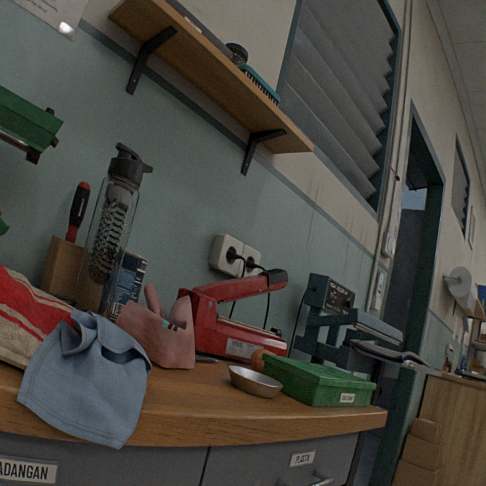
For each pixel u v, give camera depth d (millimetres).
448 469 2348
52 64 645
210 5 911
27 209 642
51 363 273
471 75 2721
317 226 1337
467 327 2633
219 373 588
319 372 615
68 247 613
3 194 605
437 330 2824
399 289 4473
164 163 862
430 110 2280
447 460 2376
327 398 588
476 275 4254
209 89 896
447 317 3076
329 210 1388
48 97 649
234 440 382
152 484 346
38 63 624
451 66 2692
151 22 698
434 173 2528
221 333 728
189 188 921
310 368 636
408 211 4629
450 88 2718
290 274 1243
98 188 749
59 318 344
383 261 1803
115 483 314
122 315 497
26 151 522
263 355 645
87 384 262
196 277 960
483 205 4352
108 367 287
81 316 331
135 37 764
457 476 2280
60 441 274
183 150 898
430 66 2274
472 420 2329
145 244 844
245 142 1045
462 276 2695
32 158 526
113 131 761
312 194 1299
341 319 1033
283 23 1124
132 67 776
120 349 342
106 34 720
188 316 520
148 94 813
